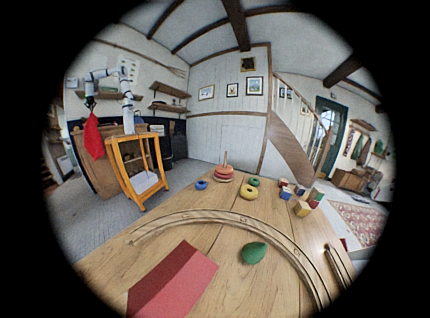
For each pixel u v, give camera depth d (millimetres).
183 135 1726
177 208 201
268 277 53
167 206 200
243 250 97
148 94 813
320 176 1263
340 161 829
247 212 205
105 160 425
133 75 460
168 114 1315
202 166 1616
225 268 79
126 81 258
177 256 61
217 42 568
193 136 1827
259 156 1298
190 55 839
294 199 233
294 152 977
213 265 61
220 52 789
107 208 360
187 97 1396
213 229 157
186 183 1039
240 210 213
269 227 143
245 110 1140
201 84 1267
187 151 2088
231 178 365
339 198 525
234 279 60
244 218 176
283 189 245
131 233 90
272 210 203
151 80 726
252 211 208
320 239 74
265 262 80
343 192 605
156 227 125
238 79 958
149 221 132
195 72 1190
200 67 1096
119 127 495
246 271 71
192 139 1871
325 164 1128
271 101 885
